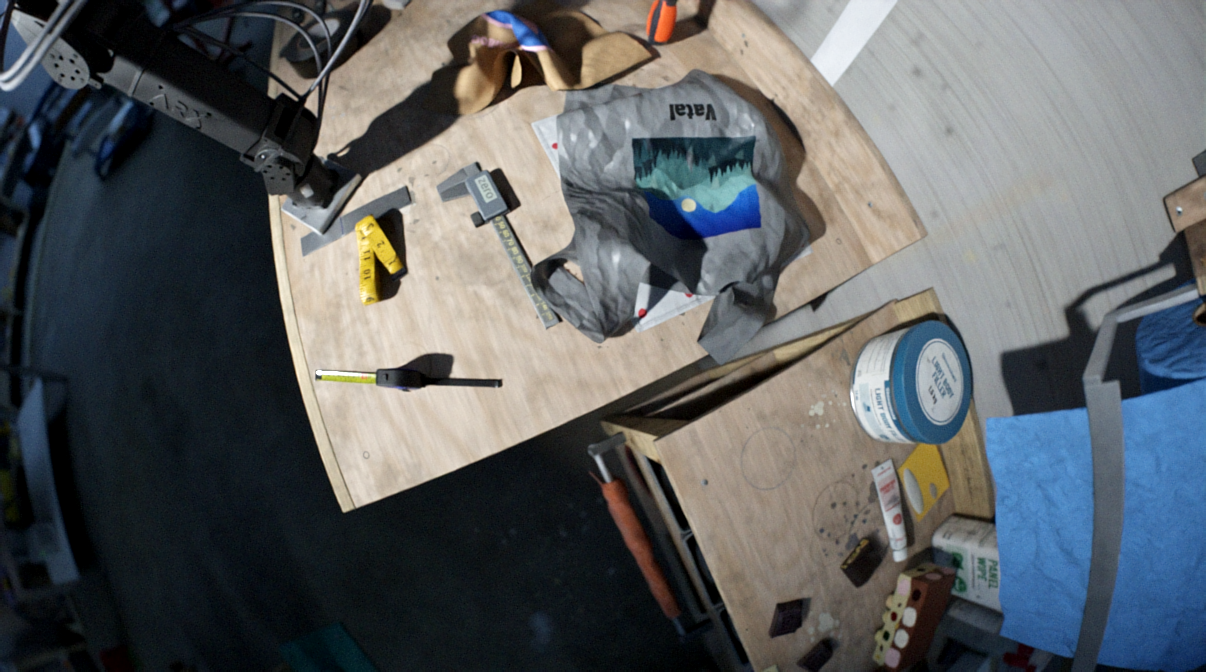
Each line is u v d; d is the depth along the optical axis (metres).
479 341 0.409
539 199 0.443
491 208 0.424
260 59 1.591
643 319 0.419
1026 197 0.207
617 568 1.185
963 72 0.213
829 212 0.459
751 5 0.413
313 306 0.409
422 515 1.193
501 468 1.237
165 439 1.157
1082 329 0.175
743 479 0.391
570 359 0.409
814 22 0.352
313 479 1.190
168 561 1.031
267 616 1.049
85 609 0.778
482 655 1.097
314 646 1.034
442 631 1.109
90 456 1.066
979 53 0.183
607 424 1.018
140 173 1.427
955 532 0.342
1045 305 0.219
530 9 0.506
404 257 0.424
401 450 0.384
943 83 0.242
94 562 0.912
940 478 0.390
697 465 0.393
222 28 1.701
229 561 1.083
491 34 0.426
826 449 0.400
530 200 0.442
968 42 0.188
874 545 0.377
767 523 0.382
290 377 1.257
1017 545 0.151
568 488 1.234
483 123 0.462
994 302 0.287
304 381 0.392
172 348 1.242
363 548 1.154
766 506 0.386
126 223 1.356
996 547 0.260
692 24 0.521
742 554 0.375
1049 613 0.104
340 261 0.420
